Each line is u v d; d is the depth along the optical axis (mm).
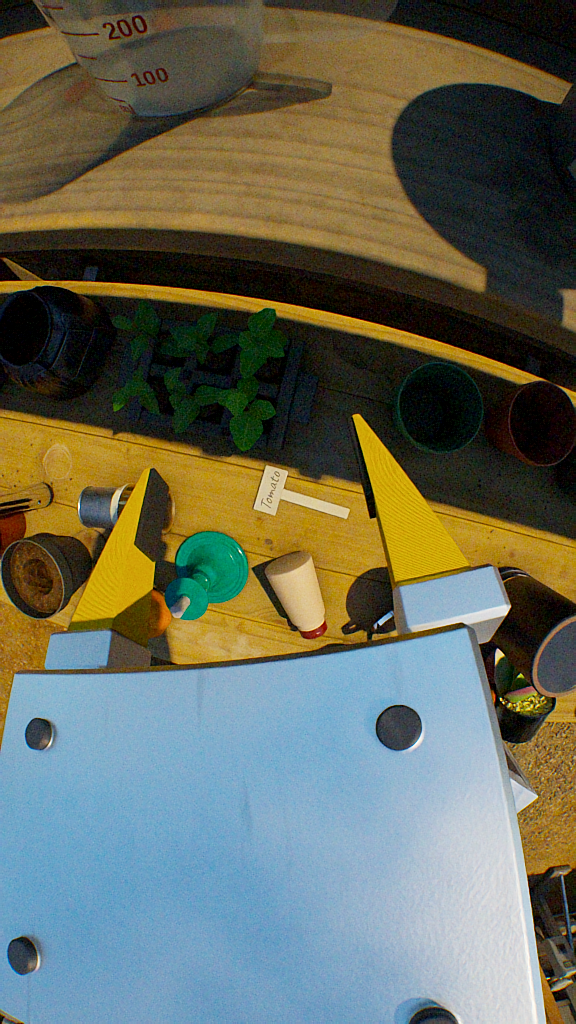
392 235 111
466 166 104
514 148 101
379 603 509
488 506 482
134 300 459
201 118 105
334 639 521
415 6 87
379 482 97
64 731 54
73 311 383
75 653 86
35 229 115
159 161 109
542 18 76
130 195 112
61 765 51
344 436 477
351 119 103
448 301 129
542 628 338
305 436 479
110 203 112
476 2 80
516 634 373
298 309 453
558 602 356
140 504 119
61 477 502
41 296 360
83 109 104
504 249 109
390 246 112
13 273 548
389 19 90
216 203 112
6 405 489
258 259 132
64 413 487
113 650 88
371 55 96
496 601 68
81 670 62
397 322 851
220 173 109
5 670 1563
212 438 485
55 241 126
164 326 425
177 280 838
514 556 491
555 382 802
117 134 106
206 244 124
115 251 457
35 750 53
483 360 452
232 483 493
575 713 530
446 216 109
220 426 442
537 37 86
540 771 1528
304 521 496
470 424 397
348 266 123
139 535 111
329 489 488
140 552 113
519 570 476
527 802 659
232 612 521
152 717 53
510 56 90
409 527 86
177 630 530
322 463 484
